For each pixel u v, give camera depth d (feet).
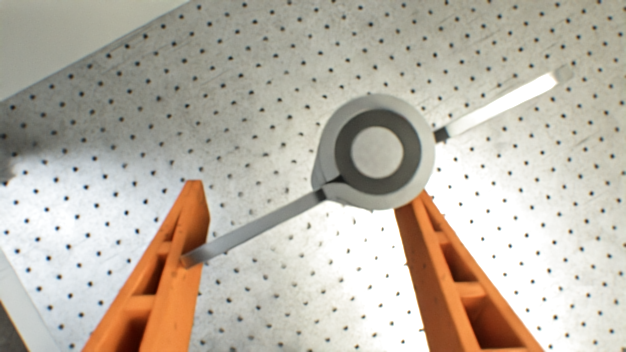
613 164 1.775
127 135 1.671
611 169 1.773
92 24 1.533
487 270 1.708
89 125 1.666
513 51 1.792
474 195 1.731
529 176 1.751
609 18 1.843
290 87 1.725
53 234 1.624
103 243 1.631
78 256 1.622
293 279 1.661
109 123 1.671
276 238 1.670
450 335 0.254
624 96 1.803
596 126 1.785
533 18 1.810
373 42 1.761
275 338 1.638
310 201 0.260
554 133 1.772
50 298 1.604
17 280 1.612
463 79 1.770
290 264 1.665
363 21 1.766
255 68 1.723
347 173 0.261
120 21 1.605
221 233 1.660
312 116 1.720
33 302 1.600
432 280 0.285
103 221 1.638
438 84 1.762
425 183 0.261
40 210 1.628
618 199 1.776
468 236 1.715
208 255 0.259
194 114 1.693
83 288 1.613
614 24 1.828
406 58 1.763
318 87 1.731
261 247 1.664
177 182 1.667
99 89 1.680
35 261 1.612
